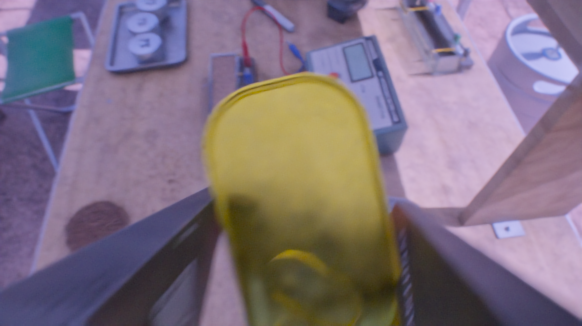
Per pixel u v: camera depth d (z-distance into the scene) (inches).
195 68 27.70
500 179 16.74
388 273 5.19
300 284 5.26
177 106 25.70
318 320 5.29
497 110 25.42
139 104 25.82
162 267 3.29
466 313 3.04
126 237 3.40
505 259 19.80
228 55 26.27
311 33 29.79
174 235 3.55
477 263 3.41
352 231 5.18
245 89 4.99
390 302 5.22
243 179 5.20
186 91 26.45
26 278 2.51
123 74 27.42
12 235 54.03
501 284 2.99
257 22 30.57
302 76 4.96
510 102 56.84
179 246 3.72
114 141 24.11
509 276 3.17
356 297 5.17
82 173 22.81
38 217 55.60
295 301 5.29
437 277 3.75
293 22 30.55
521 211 19.78
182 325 3.98
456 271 3.31
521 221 20.98
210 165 5.14
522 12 82.24
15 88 45.98
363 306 5.17
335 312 5.27
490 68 58.91
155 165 23.10
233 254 5.27
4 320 2.06
